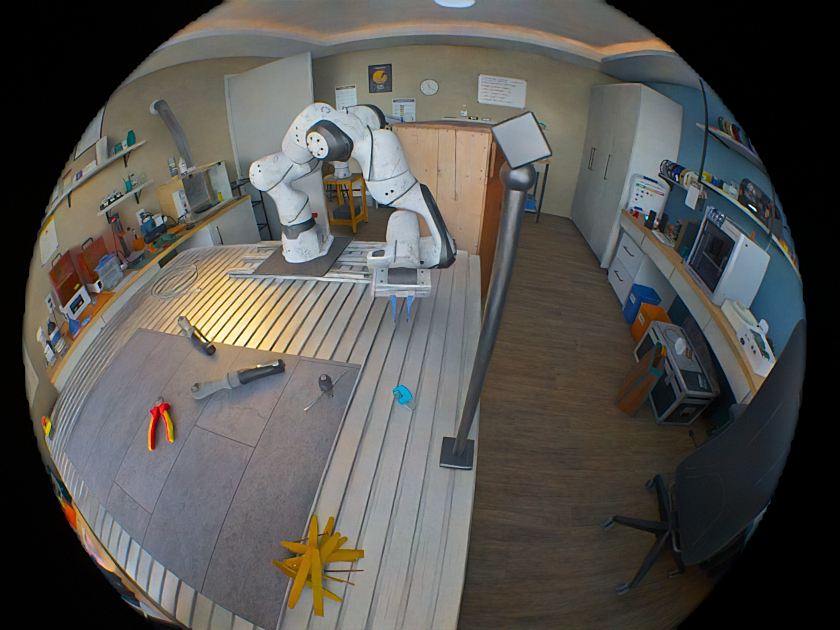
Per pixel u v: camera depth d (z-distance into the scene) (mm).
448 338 760
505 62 2498
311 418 573
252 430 544
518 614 792
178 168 1727
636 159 1875
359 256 1002
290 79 1803
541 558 971
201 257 1130
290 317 809
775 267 691
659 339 1515
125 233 1296
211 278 999
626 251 2123
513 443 1406
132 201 1376
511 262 236
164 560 302
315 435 545
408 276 659
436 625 298
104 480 377
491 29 1918
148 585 241
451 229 1611
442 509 445
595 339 1953
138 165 1289
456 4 1246
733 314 892
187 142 1696
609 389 1621
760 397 380
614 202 2342
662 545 761
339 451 523
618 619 639
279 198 806
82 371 621
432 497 461
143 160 1317
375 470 499
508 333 1998
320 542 394
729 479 438
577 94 2545
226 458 491
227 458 492
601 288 2458
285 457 506
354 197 4285
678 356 1365
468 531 415
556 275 2584
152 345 723
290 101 1971
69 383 566
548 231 3377
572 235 3348
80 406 511
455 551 391
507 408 1562
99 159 803
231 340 740
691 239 1332
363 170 605
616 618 649
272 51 1897
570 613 746
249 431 542
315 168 822
